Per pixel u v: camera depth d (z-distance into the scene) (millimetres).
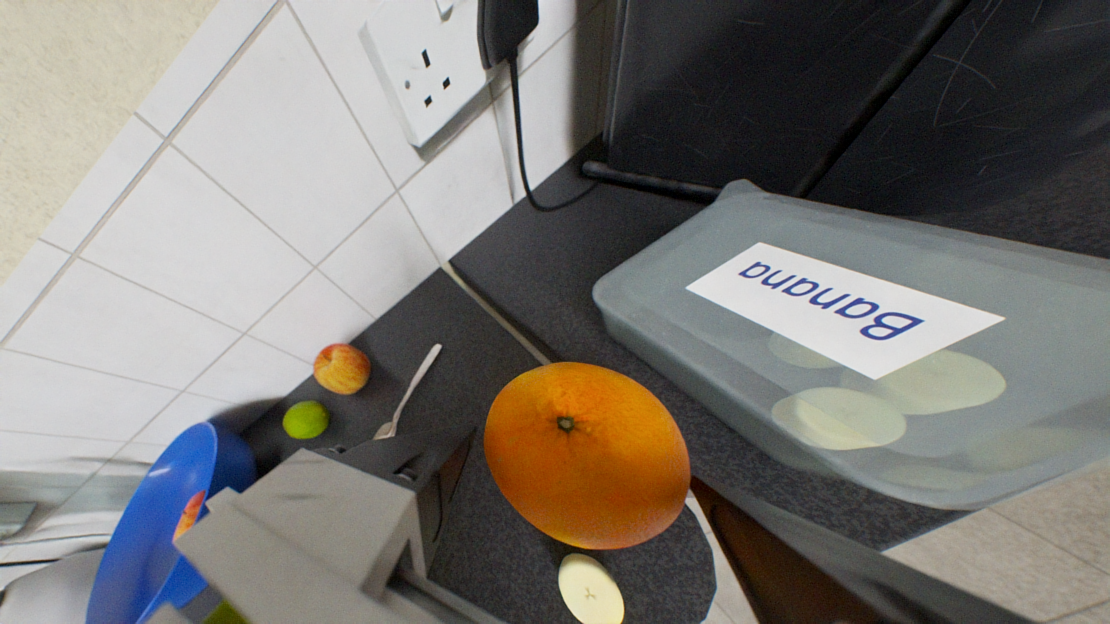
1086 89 97
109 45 166
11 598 285
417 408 292
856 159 145
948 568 519
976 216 148
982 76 107
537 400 87
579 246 280
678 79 186
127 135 189
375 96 230
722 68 166
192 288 276
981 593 494
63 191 200
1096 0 87
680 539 150
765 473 145
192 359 334
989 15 100
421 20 186
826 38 131
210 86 189
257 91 200
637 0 178
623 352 210
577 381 85
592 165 296
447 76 213
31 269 217
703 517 712
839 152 152
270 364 392
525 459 82
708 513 74
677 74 185
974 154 119
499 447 92
